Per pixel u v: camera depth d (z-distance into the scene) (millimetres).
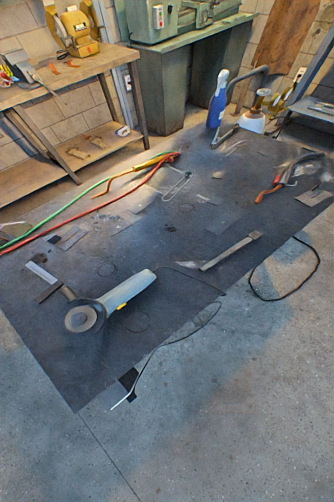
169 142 822
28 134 1622
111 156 2077
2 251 615
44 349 470
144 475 921
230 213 620
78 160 1753
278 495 863
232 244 571
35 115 1619
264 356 1116
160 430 994
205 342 1171
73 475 937
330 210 1560
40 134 1307
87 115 1875
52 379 439
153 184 710
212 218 620
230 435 967
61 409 1063
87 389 425
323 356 1097
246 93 2063
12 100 1068
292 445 935
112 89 1826
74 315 419
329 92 1762
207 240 583
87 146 1844
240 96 2094
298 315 1207
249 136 804
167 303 502
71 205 688
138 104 1572
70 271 565
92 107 1845
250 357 1119
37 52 1337
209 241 581
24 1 1131
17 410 1075
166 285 525
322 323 1177
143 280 479
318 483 871
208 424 992
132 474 925
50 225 652
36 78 1026
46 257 593
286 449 930
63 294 488
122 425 1014
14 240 621
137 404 1051
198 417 1008
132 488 903
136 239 602
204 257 557
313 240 1444
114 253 583
